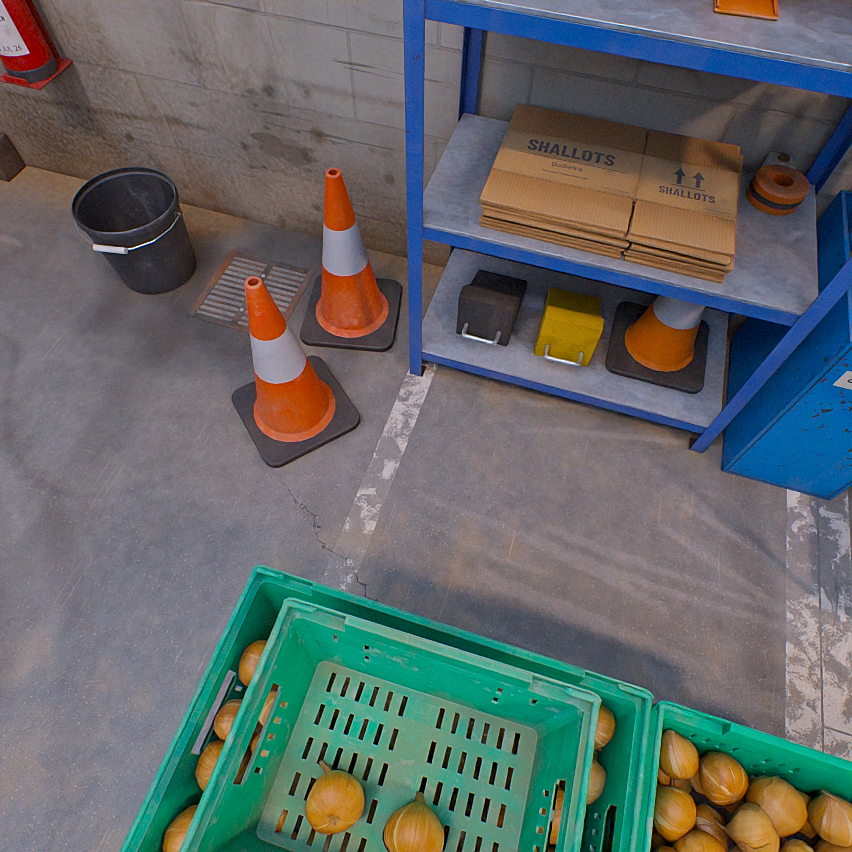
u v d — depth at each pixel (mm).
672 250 1137
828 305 1100
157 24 1527
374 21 1355
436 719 798
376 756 774
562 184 1211
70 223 2002
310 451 1571
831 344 1170
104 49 1638
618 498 1529
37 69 1620
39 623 1340
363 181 1743
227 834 667
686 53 835
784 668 1326
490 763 773
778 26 838
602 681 830
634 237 1147
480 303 1512
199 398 1657
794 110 1244
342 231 1498
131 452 1566
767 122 1279
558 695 700
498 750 780
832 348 1161
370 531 1469
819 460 1415
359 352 1751
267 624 931
